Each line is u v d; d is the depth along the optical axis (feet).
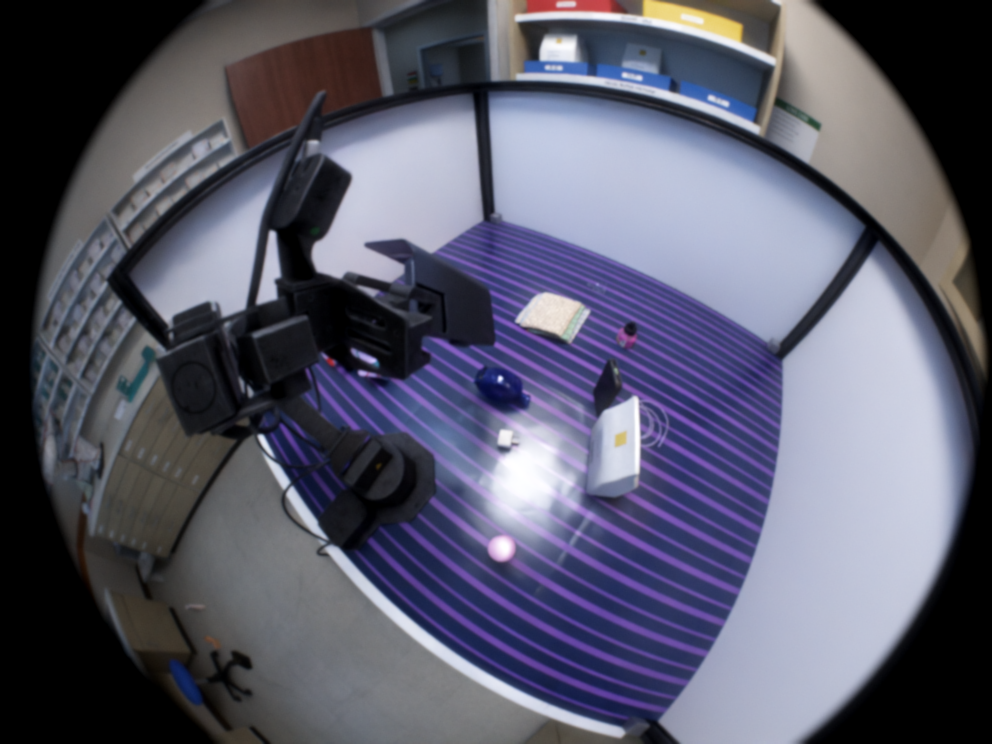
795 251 1.612
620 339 2.362
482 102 2.292
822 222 1.224
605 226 2.893
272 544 3.489
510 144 2.710
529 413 2.090
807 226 1.372
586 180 2.590
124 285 0.562
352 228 2.228
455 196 3.079
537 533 1.610
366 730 1.536
